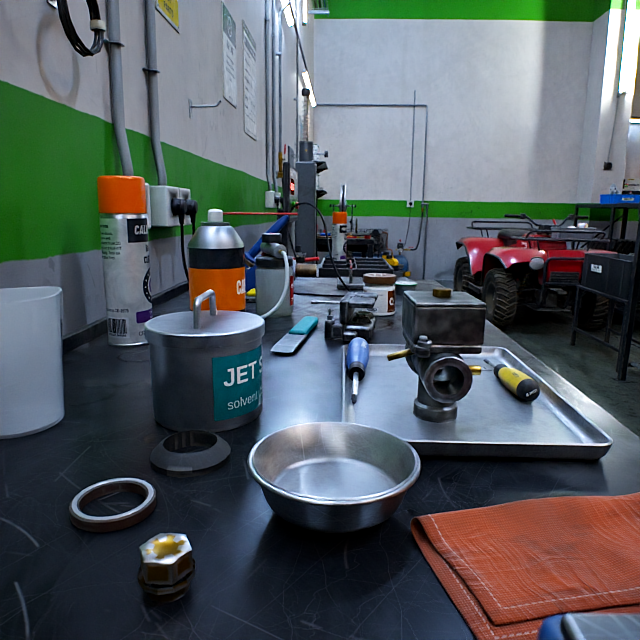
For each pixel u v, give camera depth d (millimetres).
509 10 6156
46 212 694
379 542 305
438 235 6763
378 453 367
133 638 233
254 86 2240
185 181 1310
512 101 6376
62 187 733
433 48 6284
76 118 765
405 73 6359
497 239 5865
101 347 727
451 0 6160
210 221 584
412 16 6217
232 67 1796
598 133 6022
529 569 279
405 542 306
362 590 266
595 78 6089
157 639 232
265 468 343
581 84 6298
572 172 6525
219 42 1620
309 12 5276
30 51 645
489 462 405
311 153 3254
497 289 4685
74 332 721
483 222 6360
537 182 6569
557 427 463
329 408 514
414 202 6686
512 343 779
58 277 729
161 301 1061
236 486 366
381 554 295
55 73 704
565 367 3712
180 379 441
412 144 6517
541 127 6426
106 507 337
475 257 5730
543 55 6247
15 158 623
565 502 330
